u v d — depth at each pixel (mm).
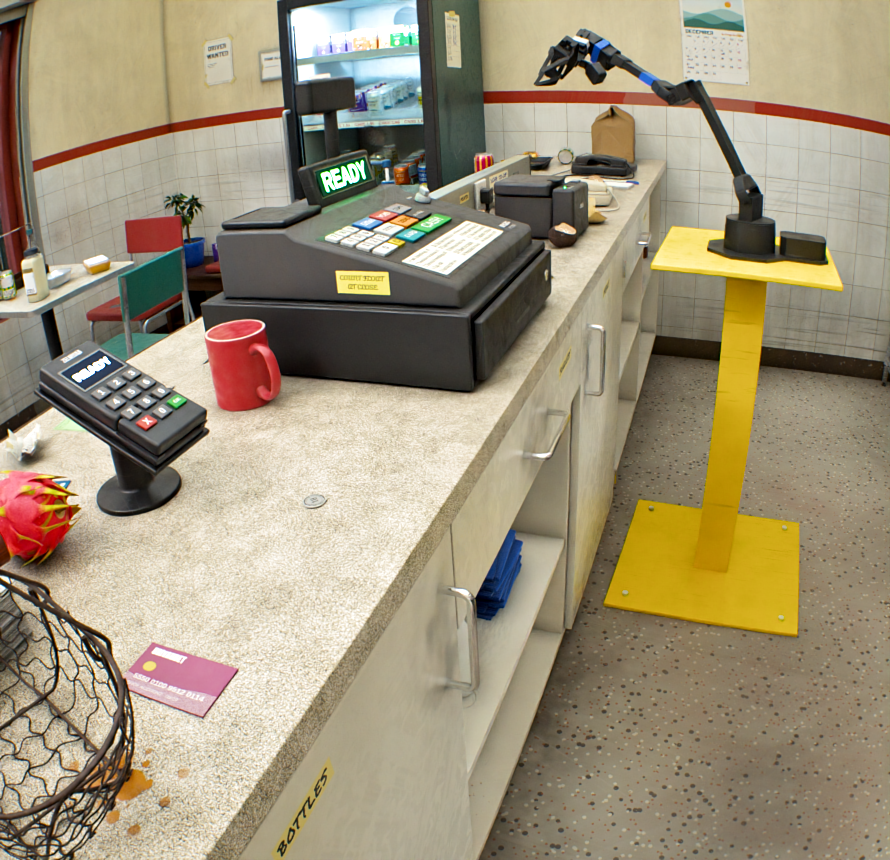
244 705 488
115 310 3091
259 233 950
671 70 2865
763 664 1691
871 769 1322
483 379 932
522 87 3128
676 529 2218
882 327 3033
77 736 450
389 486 746
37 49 2657
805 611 1843
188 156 3867
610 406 1884
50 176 3037
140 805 401
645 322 3433
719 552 1989
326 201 1077
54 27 2705
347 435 850
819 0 2423
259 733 465
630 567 2071
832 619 1799
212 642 548
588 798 1400
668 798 1374
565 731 1574
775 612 1839
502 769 1356
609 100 3027
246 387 913
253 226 959
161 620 571
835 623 1783
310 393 963
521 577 1462
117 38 3192
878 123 2608
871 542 2076
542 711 1634
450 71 2773
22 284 2658
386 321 923
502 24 3009
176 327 4007
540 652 1648
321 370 992
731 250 1618
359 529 681
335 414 902
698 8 2673
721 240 1708
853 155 2733
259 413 917
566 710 1631
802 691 1589
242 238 961
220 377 907
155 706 484
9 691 482
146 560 646
